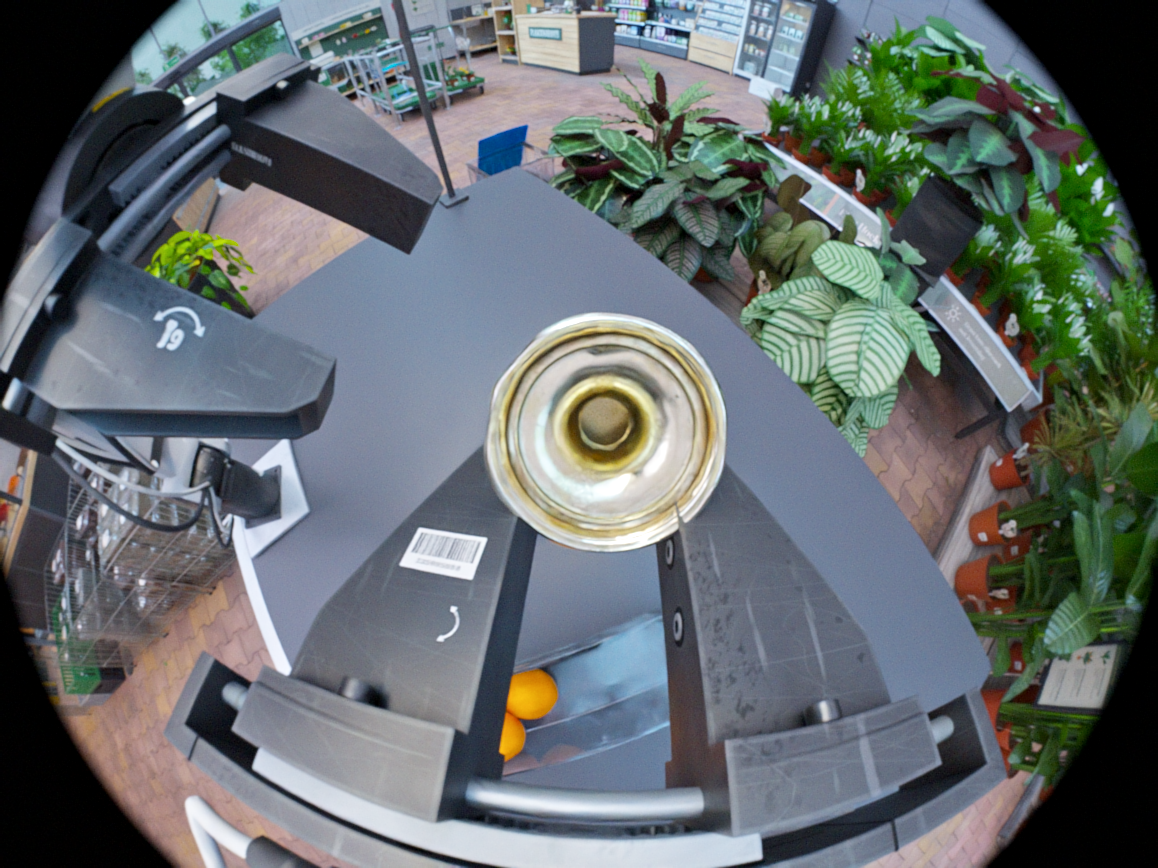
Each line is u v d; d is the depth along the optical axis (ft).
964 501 3.655
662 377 0.237
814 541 1.301
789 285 3.032
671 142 3.516
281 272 6.217
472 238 2.059
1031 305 2.214
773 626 0.164
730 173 3.251
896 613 1.136
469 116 9.166
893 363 1.983
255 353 0.171
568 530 0.247
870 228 3.772
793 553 0.205
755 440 1.485
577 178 3.713
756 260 4.094
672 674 0.200
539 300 1.813
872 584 1.203
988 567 2.657
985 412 4.440
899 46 2.815
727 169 3.075
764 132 4.519
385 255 2.054
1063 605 0.965
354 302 1.891
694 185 3.108
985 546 3.250
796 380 2.724
